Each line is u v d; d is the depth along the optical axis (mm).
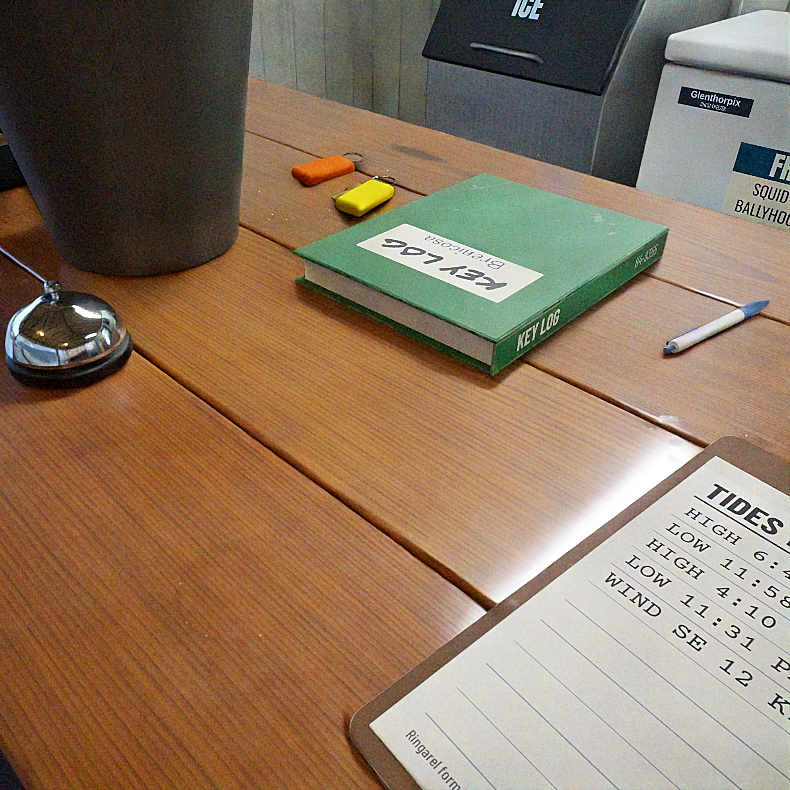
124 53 535
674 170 2138
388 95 3707
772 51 1839
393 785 291
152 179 596
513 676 329
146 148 580
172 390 509
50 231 654
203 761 300
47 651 340
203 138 601
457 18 2352
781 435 483
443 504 424
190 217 632
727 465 450
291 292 631
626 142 2299
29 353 494
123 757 301
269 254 691
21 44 528
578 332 585
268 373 530
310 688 327
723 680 330
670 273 675
